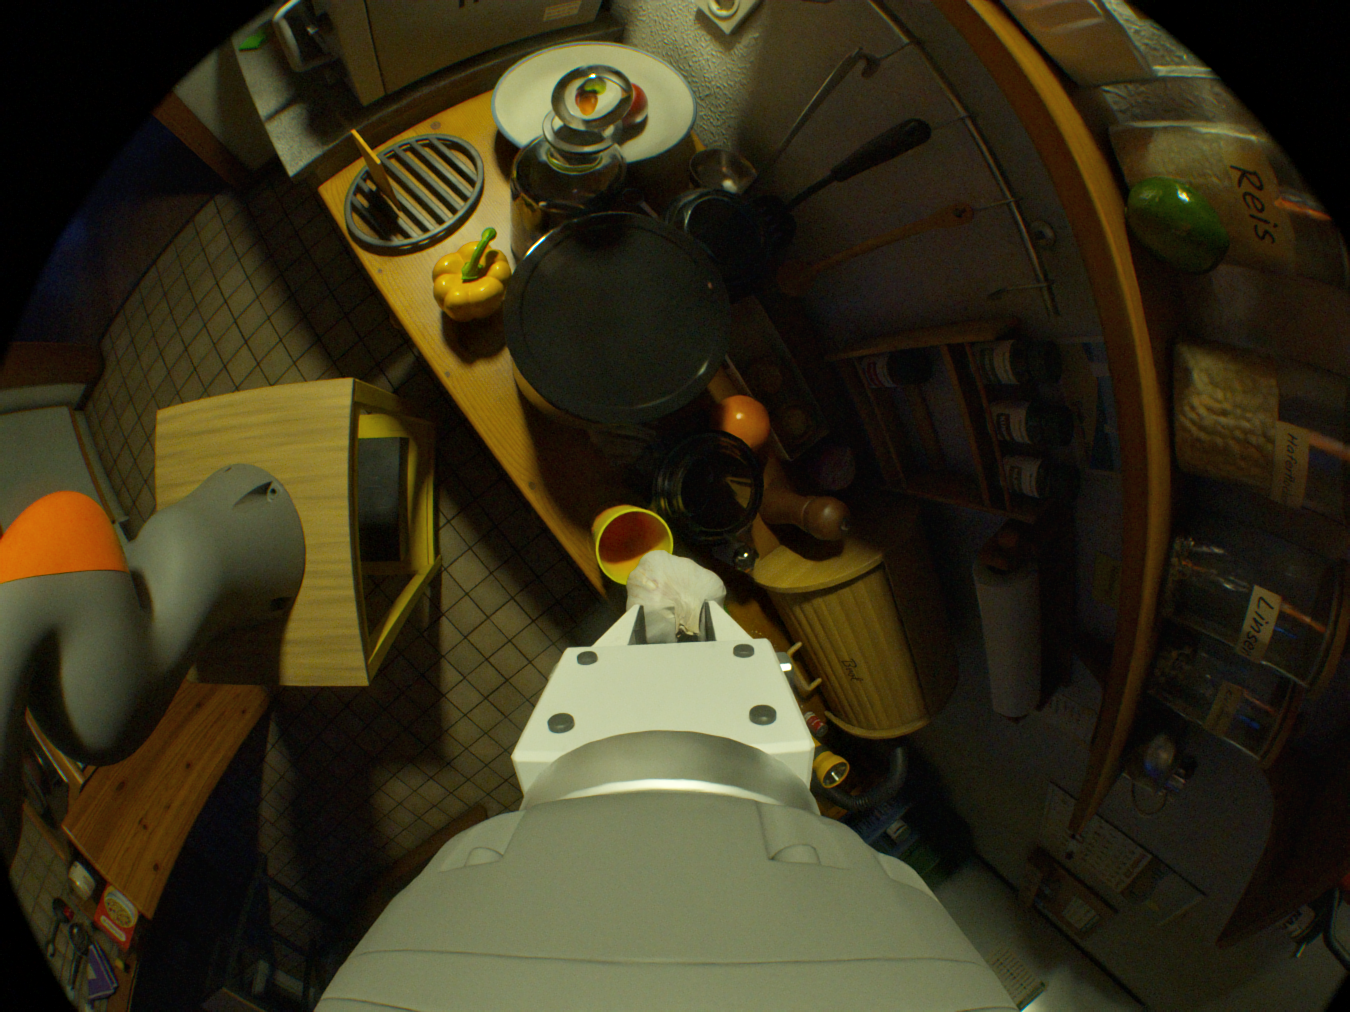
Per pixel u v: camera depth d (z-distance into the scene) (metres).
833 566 0.553
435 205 0.318
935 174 0.248
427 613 1.275
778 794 0.074
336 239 0.736
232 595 0.326
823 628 0.614
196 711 0.732
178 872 0.958
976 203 0.243
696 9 0.183
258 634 0.464
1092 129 0.067
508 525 1.292
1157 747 0.285
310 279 0.755
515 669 1.452
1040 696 0.554
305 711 1.179
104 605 0.122
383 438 0.866
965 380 0.372
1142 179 0.069
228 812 1.096
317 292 0.785
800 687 0.782
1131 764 0.315
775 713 0.095
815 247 0.446
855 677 0.655
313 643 0.509
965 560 0.640
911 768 1.418
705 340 0.364
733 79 0.276
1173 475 0.172
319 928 1.426
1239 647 0.149
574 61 0.253
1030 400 0.354
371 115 0.200
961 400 0.382
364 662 0.553
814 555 0.595
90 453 0.427
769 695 0.105
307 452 0.429
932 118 0.194
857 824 1.463
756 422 0.507
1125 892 0.594
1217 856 0.307
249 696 0.995
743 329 0.530
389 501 0.923
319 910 1.291
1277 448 0.082
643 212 0.425
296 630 0.492
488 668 1.413
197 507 0.279
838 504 0.503
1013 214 0.201
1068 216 0.099
